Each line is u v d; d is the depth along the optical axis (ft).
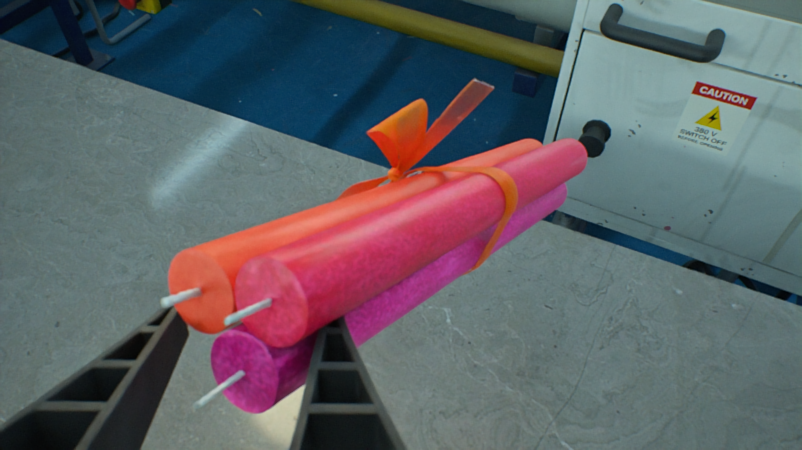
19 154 2.014
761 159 2.213
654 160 2.418
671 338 1.599
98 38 6.938
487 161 0.931
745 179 2.296
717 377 1.529
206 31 7.050
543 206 1.025
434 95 6.344
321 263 0.453
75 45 6.356
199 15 7.263
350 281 0.473
